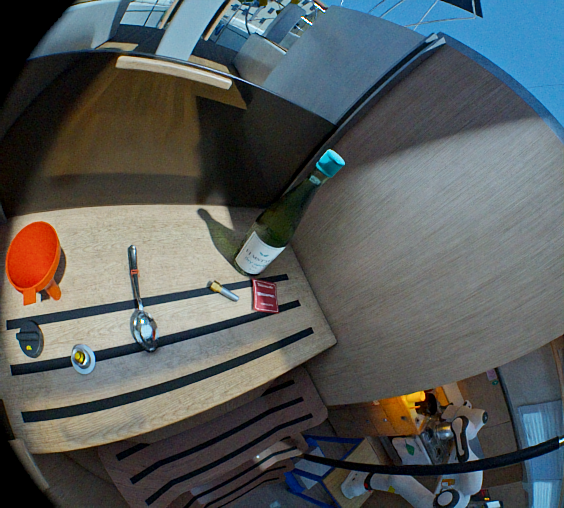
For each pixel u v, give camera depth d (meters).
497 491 0.823
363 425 1.485
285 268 0.528
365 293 0.456
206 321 0.335
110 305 0.223
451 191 0.322
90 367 0.156
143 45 0.634
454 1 0.647
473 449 1.370
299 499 1.105
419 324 0.384
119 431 0.142
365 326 0.463
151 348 0.232
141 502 0.133
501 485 0.805
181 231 0.379
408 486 0.633
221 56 1.383
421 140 0.339
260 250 0.377
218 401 0.275
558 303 0.214
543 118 0.183
